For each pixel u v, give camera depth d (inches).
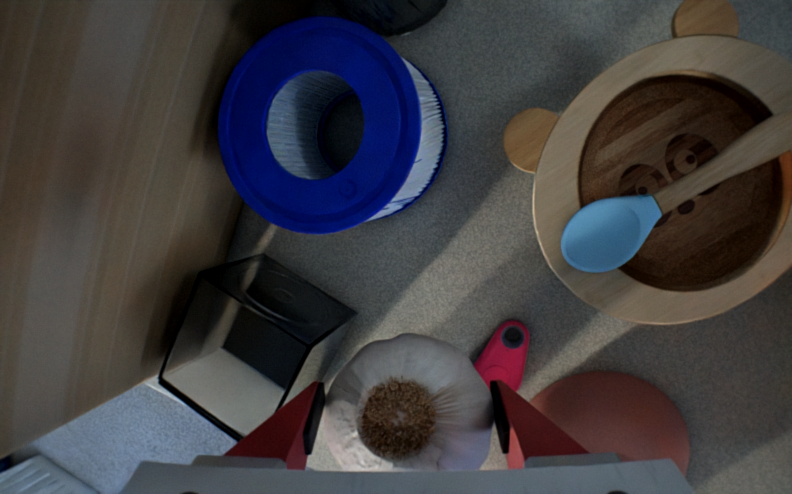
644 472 4.30
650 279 10.71
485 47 12.43
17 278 7.92
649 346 12.44
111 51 7.97
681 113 10.80
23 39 6.37
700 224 11.12
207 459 5.27
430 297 13.61
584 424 11.61
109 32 7.75
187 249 12.73
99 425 64.54
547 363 13.11
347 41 9.91
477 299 13.32
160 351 13.30
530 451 5.55
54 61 7.01
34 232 7.94
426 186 13.07
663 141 11.14
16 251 7.71
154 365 13.19
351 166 10.23
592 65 11.89
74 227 8.80
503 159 12.70
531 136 10.44
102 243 9.69
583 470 4.41
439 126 12.18
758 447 12.05
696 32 9.37
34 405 9.33
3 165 6.89
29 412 9.24
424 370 6.82
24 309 8.30
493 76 12.48
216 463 5.21
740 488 12.28
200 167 11.87
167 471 4.48
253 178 10.76
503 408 6.80
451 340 13.63
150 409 61.75
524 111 10.40
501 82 12.46
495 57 12.41
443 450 6.53
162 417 61.44
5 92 6.45
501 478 4.39
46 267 8.48
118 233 10.04
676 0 11.19
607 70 9.90
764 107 9.31
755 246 10.09
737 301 9.86
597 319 12.67
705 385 12.21
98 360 10.88
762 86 9.20
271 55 10.31
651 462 4.42
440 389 6.72
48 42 6.77
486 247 13.09
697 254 10.98
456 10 12.46
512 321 12.90
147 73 9.00
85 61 7.56
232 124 10.79
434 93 12.71
